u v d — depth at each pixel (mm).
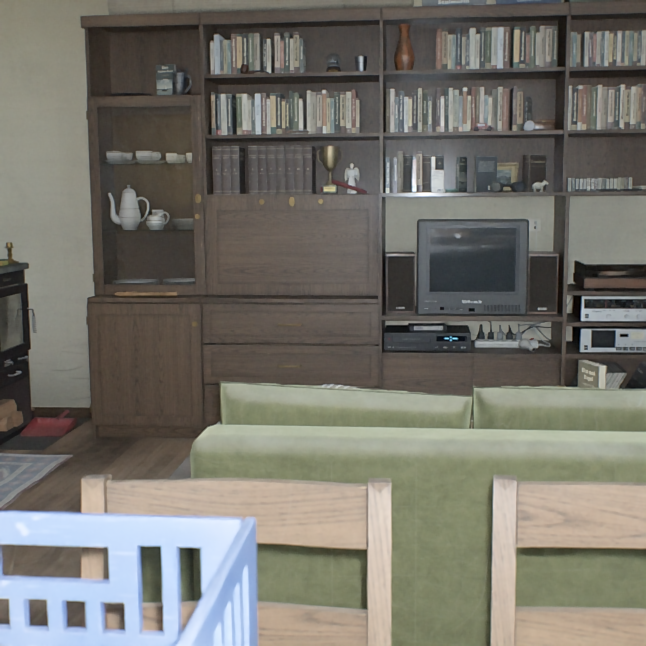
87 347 5408
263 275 4875
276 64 4861
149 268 5297
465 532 2002
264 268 4870
